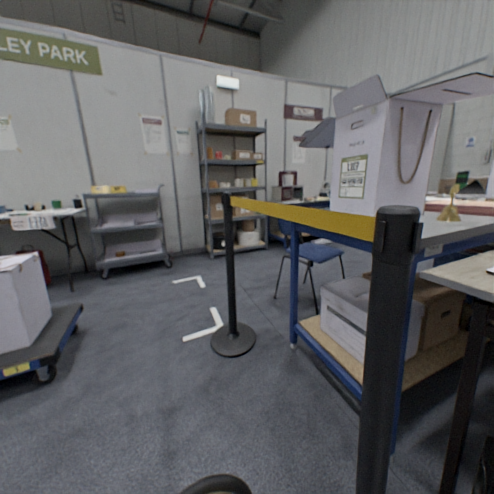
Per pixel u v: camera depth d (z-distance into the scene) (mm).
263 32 13772
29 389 1298
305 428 1034
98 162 2878
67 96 2659
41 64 2524
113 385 1289
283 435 1008
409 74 6587
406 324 790
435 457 933
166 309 2010
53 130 2659
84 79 2694
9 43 2400
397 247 397
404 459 927
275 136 3847
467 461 918
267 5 11436
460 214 1038
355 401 1152
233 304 1509
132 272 2891
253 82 3523
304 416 1083
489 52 5005
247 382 1261
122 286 2506
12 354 1261
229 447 971
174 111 3130
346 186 1028
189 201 3426
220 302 2086
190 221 3487
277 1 11714
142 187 3126
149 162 3108
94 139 2823
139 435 1034
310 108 4032
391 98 832
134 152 3016
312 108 4050
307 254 1822
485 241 925
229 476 143
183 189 3357
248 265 2984
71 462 952
